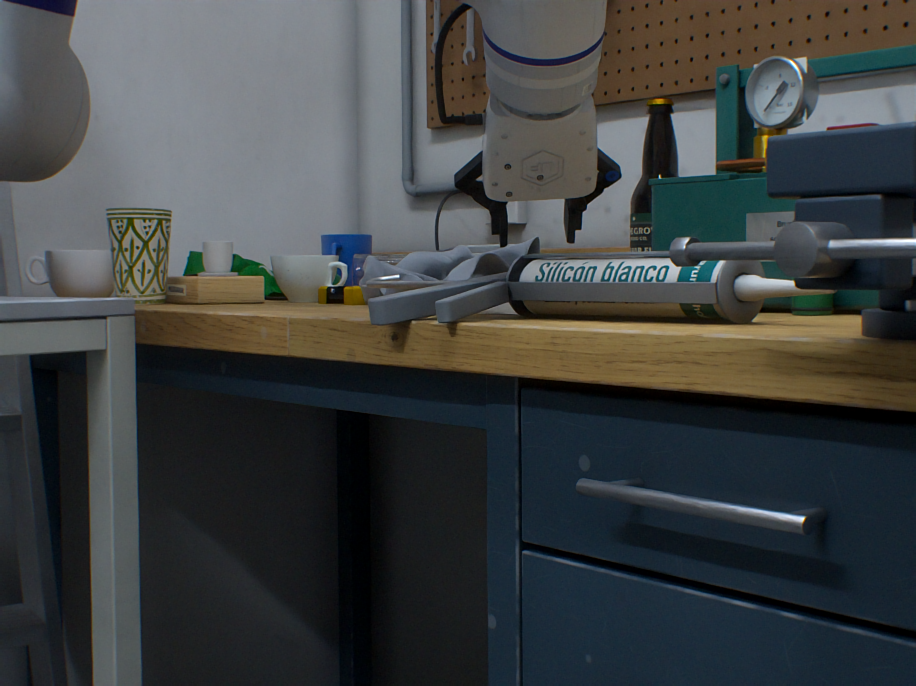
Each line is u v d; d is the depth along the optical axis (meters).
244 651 2.244
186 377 1.572
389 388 1.259
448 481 2.177
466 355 1.112
